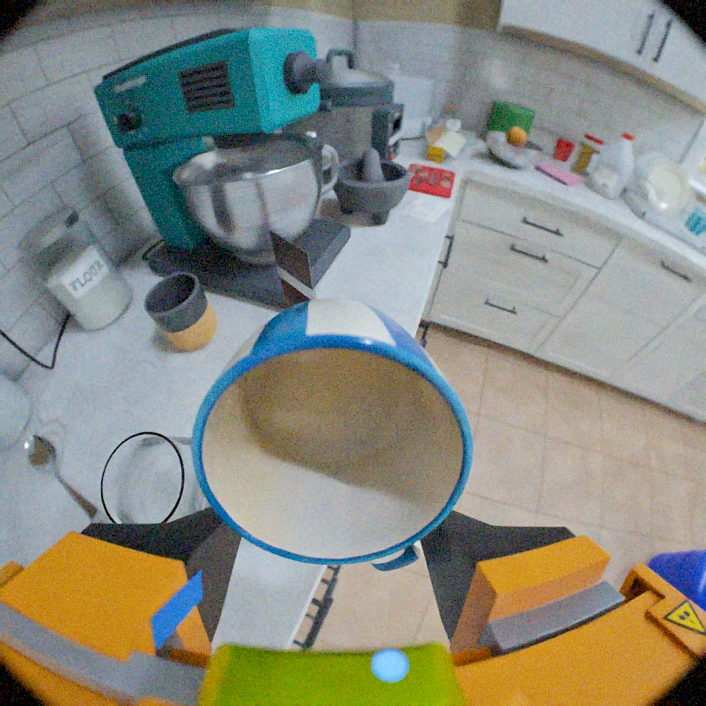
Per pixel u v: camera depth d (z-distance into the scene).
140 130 0.270
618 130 0.775
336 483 0.132
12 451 0.265
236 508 0.085
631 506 0.927
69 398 0.323
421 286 0.441
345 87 0.463
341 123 0.533
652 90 0.566
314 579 0.222
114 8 0.218
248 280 0.404
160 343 0.381
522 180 0.751
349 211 0.560
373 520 0.102
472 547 0.065
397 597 0.838
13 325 0.314
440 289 1.256
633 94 0.627
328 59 0.454
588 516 0.939
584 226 0.751
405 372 0.142
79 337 0.392
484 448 1.167
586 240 0.782
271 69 0.197
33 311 0.346
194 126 0.251
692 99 0.410
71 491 0.241
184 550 0.058
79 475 0.262
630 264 0.755
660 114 0.614
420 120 0.874
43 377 0.343
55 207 0.327
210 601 0.061
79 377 0.345
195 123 0.248
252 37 0.163
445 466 0.090
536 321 1.163
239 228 0.326
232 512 0.081
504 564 0.054
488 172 0.765
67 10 0.151
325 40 0.770
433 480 0.096
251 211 0.308
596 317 0.990
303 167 0.302
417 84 1.027
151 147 0.304
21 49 0.144
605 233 0.727
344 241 0.479
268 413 0.144
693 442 1.050
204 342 0.368
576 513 0.956
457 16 0.714
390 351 0.066
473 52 0.818
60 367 0.355
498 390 1.331
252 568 0.225
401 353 0.067
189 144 0.357
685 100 0.476
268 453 0.131
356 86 0.466
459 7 0.679
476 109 1.022
